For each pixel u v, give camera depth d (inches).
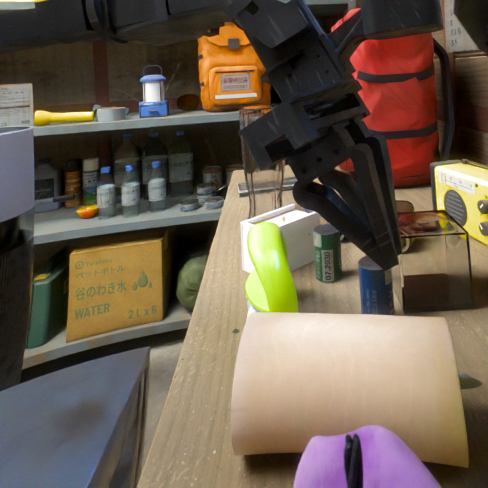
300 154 10.53
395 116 36.06
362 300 17.92
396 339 12.53
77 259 68.39
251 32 11.26
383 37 11.60
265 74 11.56
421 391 11.73
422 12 10.11
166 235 74.10
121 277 69.35
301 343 12.60
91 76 85.60
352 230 10.61
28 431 22.03
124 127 68.92
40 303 68.65
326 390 11.92
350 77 11.67
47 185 78.77
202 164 88.52
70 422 21.81
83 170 79.32
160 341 72.15
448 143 37.15
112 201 71.82
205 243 80.89
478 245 25.04
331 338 12.65
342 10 82.87
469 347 16.51
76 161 80.20
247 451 12.27
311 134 8.96
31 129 42.90
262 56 11.69
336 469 7.27
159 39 13.84
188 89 88.24
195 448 13.34
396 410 11.68
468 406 14.05
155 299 70.18
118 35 12.73
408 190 36.10
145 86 73.01
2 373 40.79
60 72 84.82
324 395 11.89
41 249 84.20
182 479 12.68
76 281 68.37
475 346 16.56
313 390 11.94
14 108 69.96
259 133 9.10
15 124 69.98
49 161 79.78
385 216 10.57
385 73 35.84
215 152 88.92
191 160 81.83
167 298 74.01
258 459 12.79
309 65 11.33
